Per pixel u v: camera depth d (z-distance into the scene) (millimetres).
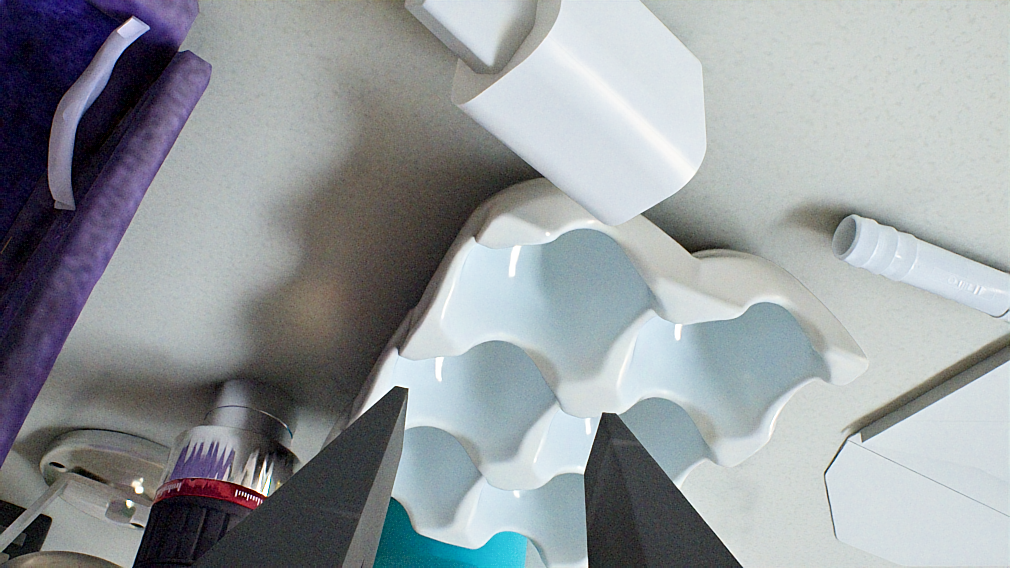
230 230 277
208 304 305
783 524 384
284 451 320
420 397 295
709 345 281
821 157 238
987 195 242
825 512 374
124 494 387
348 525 84
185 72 203
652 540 88
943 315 279
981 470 341
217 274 293
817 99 224
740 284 235
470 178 254
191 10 214
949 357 294
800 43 213
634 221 230
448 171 252
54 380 349
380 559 369
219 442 311
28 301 159
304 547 81
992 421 309
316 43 224
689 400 276
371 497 90
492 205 219
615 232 226
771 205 252
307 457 374
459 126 240
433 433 338
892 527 378
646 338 271
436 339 248
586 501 109
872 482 353
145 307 309
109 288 303
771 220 256
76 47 217
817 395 315
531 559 428
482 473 299
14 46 218
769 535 392
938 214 249
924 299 274
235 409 328
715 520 386
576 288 266
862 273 268
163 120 194
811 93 223
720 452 278
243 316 308
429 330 245
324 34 222
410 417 290
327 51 226
